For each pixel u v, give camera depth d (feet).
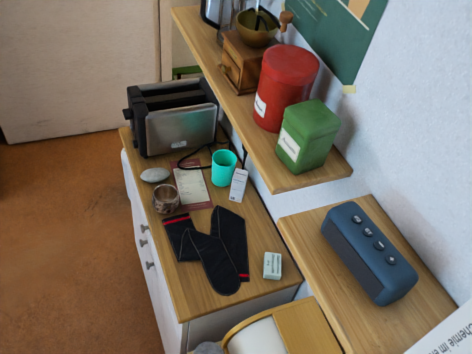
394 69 2.225
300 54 2.678
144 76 7.941
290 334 3.246
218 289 3.540
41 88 7.373
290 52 2.680
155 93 4.347
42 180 7.569
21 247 6.669
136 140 4.327
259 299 3.721
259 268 3.728
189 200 4.135
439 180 2.101
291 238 2.310
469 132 1.893
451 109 1.953
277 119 2.770
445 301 2.172
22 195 7.311
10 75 7.014
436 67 1.983
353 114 2.614
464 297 2.122
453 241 2.104
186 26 3.640
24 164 7.762
